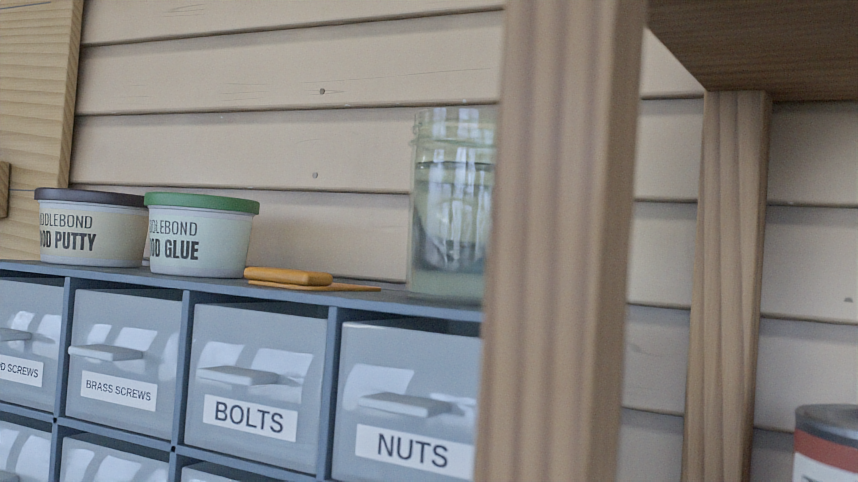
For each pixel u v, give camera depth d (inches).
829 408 16.90
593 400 9.15
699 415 19.41
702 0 13.25
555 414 9.20
